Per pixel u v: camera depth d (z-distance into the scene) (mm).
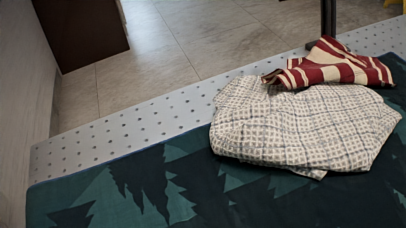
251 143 358
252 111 410
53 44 2091
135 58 2202
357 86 440
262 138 357
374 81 440
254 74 528
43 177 433
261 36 2127
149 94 1848
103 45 2229
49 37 2052
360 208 312
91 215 370
